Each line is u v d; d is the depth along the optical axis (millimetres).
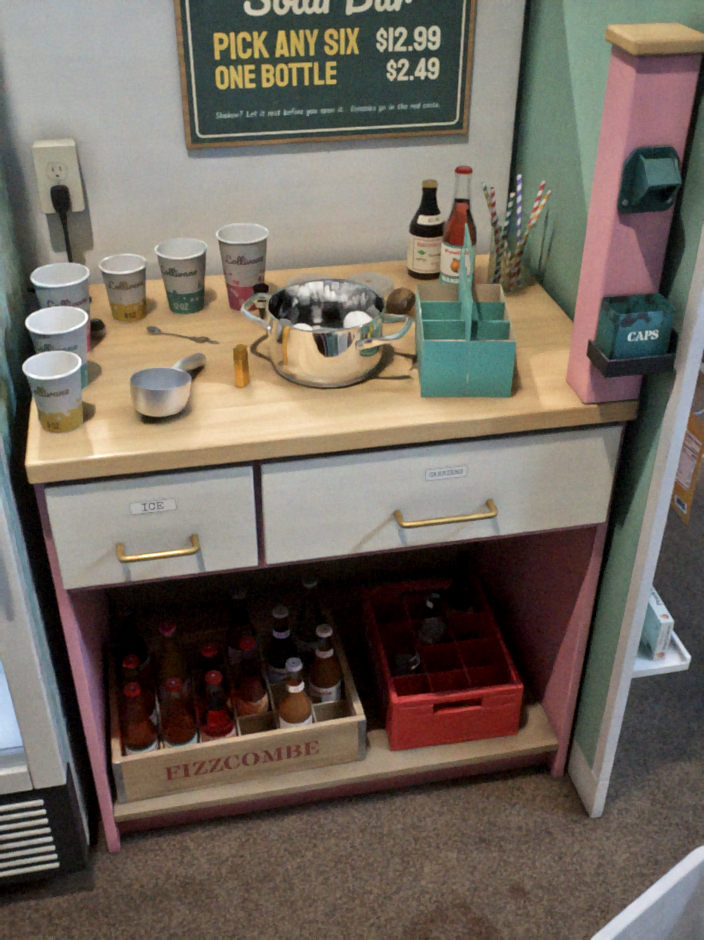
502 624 2320
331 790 2037
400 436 1517
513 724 2035
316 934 1812
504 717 2018
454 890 1885
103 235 1902
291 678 2066
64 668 1813
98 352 1689
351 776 1967
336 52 1794
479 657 2155
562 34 1737
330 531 1600
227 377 1622
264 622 2153
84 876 1905
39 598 1604
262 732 1907
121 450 1446
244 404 1553
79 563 1537
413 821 2008
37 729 1607
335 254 2016
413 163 1946
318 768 1982
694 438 1640
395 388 1596
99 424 1503
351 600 2384
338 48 1791
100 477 1476
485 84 1891
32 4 1669
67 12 1686
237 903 1861
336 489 1557
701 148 1348
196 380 1613
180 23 1718
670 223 1415
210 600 2379
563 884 1897
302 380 1589
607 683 1854
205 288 1899
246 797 1936
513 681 2003
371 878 1905
